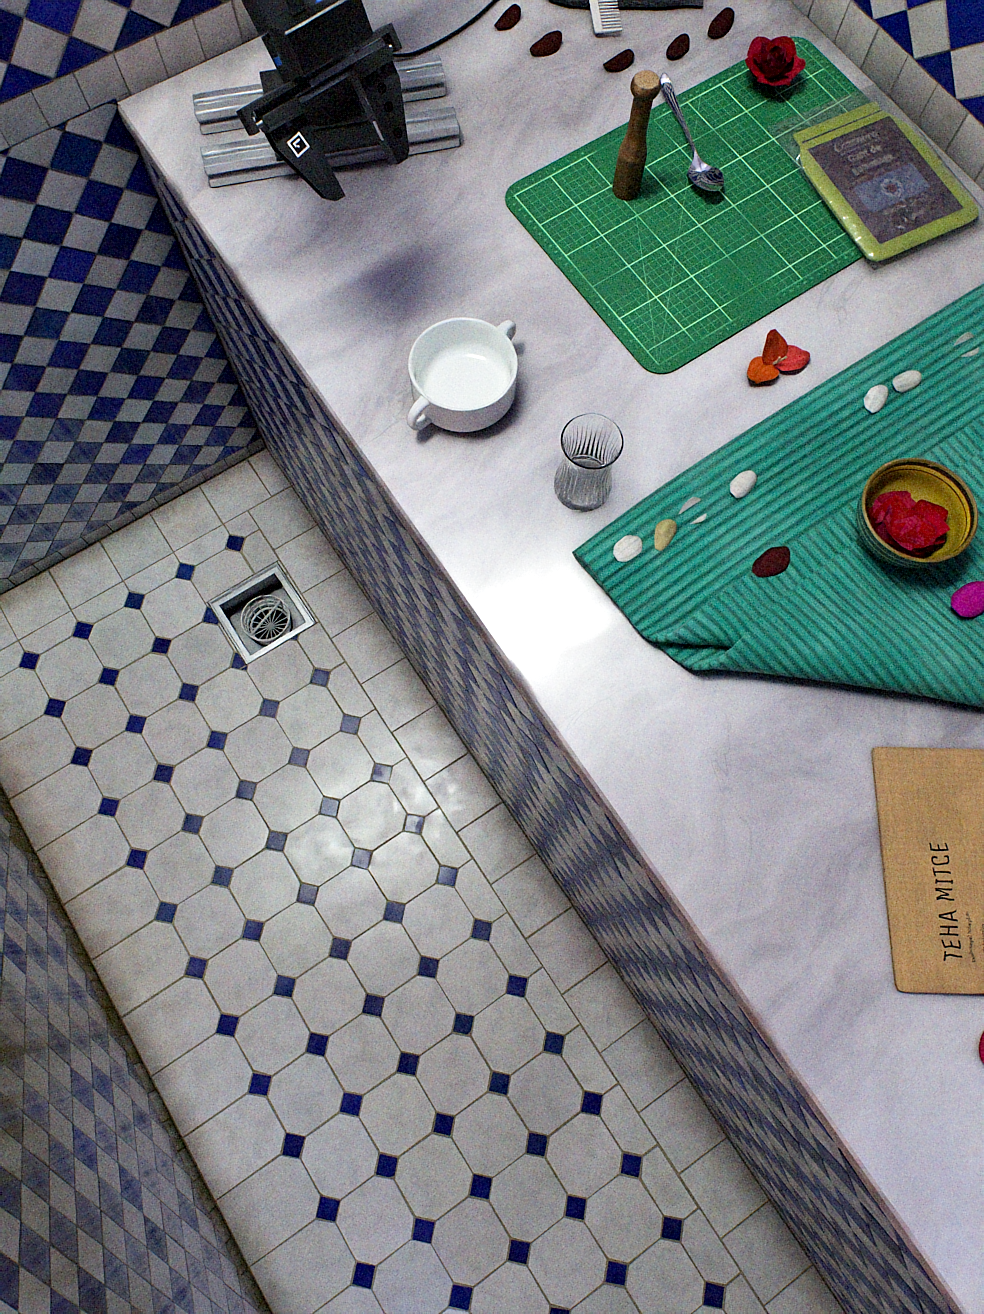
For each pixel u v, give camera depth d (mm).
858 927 820
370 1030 1523
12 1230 954
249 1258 1422
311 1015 1528
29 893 1480
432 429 965
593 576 911
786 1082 858
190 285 1388
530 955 1562
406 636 1543
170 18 1048
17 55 988
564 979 1551
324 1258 1423
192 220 1064
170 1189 1332
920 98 1077
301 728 1674
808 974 807
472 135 1084
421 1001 1537
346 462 1094
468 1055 1513
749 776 859
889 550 846
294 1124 1479
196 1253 1293
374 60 782
